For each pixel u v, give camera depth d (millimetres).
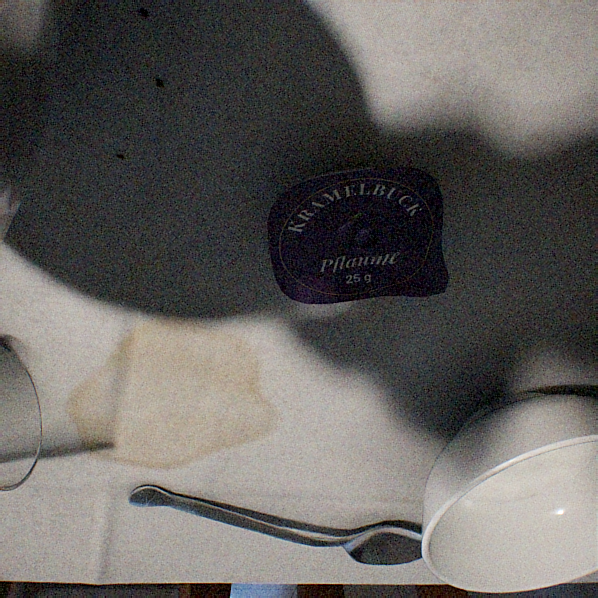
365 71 223
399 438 355
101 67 212
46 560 388
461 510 366
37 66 85
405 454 365
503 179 257
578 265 291
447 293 292
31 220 243
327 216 233
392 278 255
